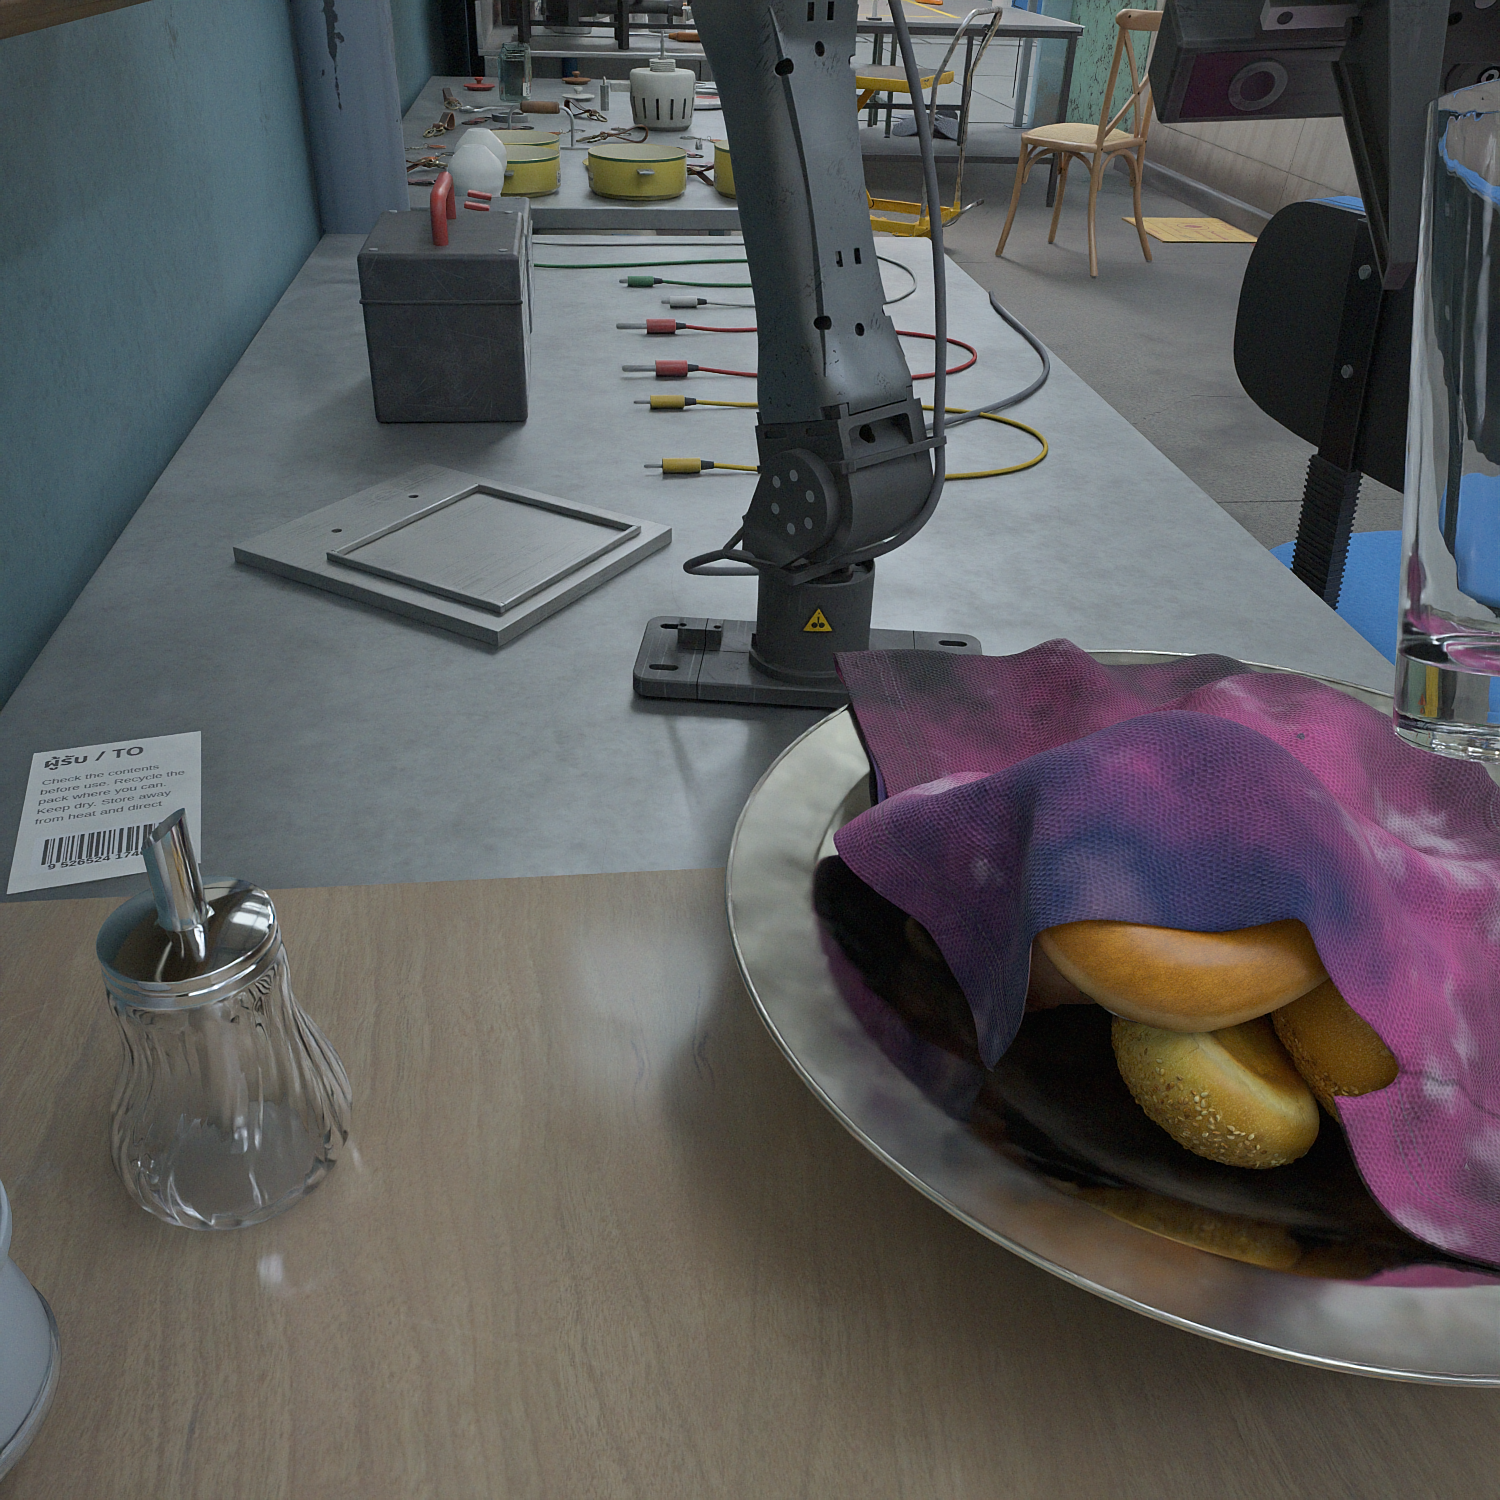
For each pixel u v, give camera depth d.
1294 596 0.849
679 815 0.626
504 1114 0.466
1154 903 0.382
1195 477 3.306
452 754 0.664
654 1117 0.467
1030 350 1.308
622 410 1.118
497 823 0.616
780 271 0.617
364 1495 0.354
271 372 1.176
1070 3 8.182
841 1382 0.385
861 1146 0.458
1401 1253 0.363
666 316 1.374
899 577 0.855
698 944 0.545
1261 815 0.393
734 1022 0.507
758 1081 0.482
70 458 0.852
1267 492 3.234
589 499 0.950
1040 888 0.389
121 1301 0.400
